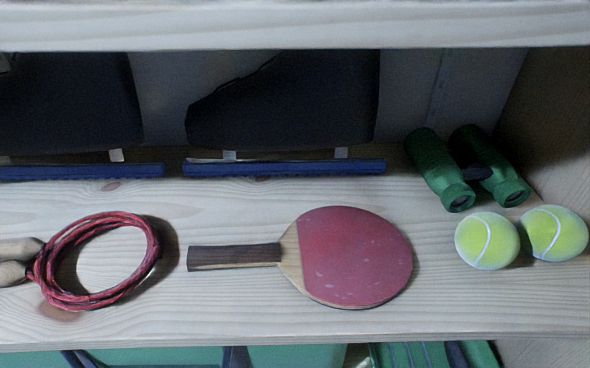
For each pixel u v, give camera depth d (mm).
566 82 453
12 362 518
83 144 475
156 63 525
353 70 441
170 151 591
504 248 362
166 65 528
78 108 453
